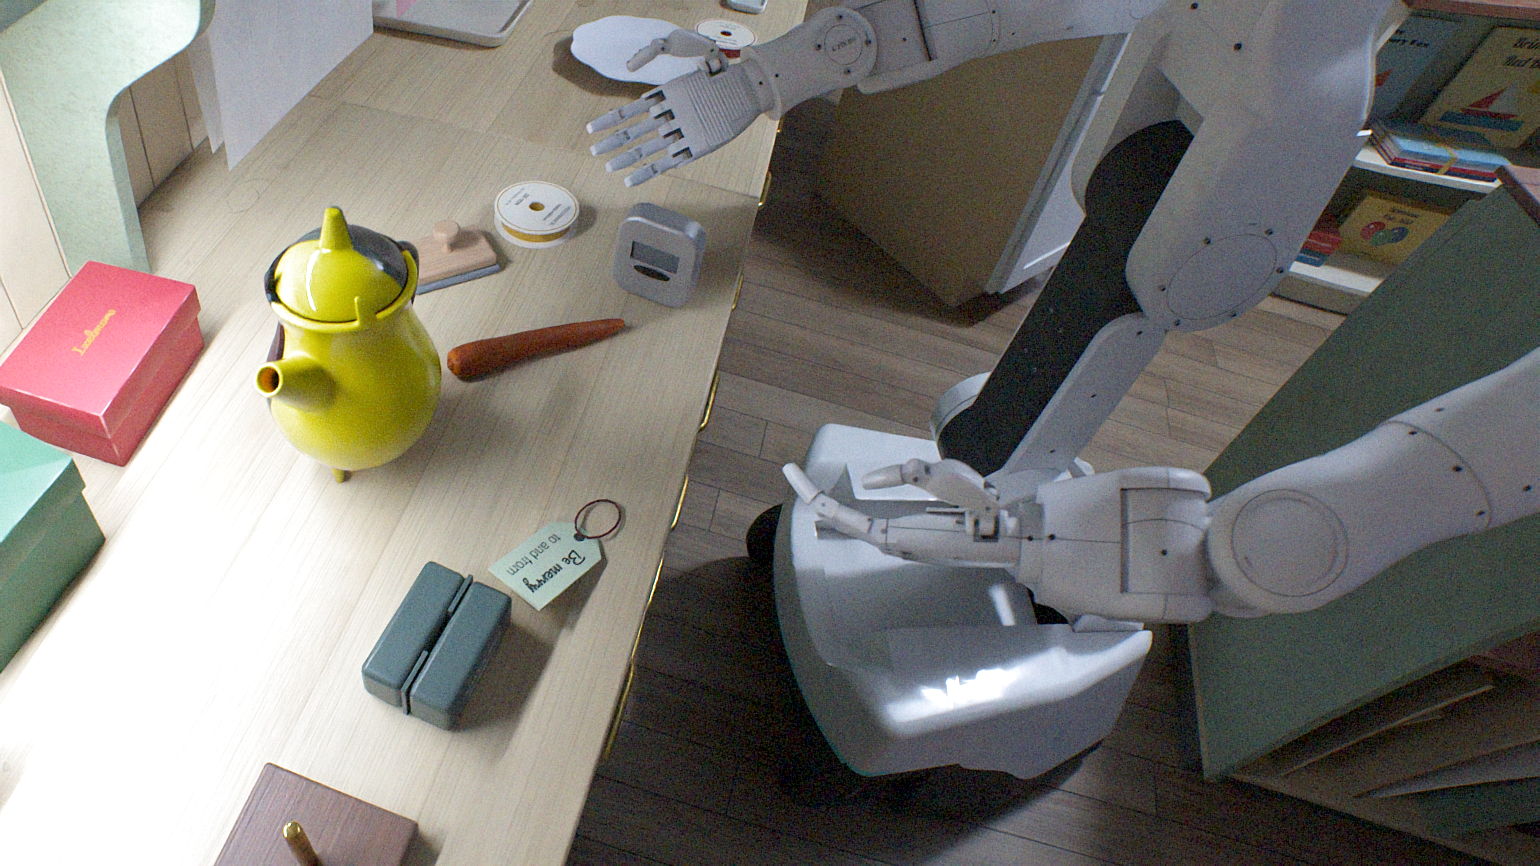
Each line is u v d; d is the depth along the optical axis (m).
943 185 2.160
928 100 2.100
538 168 1.055
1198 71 0.734
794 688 1.405
